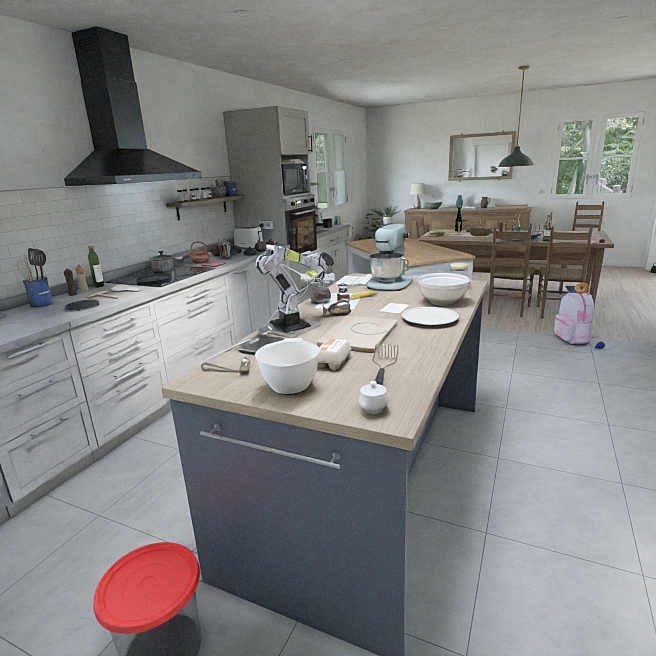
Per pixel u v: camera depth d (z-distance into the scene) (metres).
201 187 4.104
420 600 1.766
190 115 3.902
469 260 3.554
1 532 2.216
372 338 1.882
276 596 1.712
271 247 1.952
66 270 2.863
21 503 2.341
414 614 1.712
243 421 1.488
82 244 3.085
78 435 2.537
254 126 4.190
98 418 2.631
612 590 1.767
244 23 2.877
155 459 2.724
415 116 7.268
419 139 7.352
